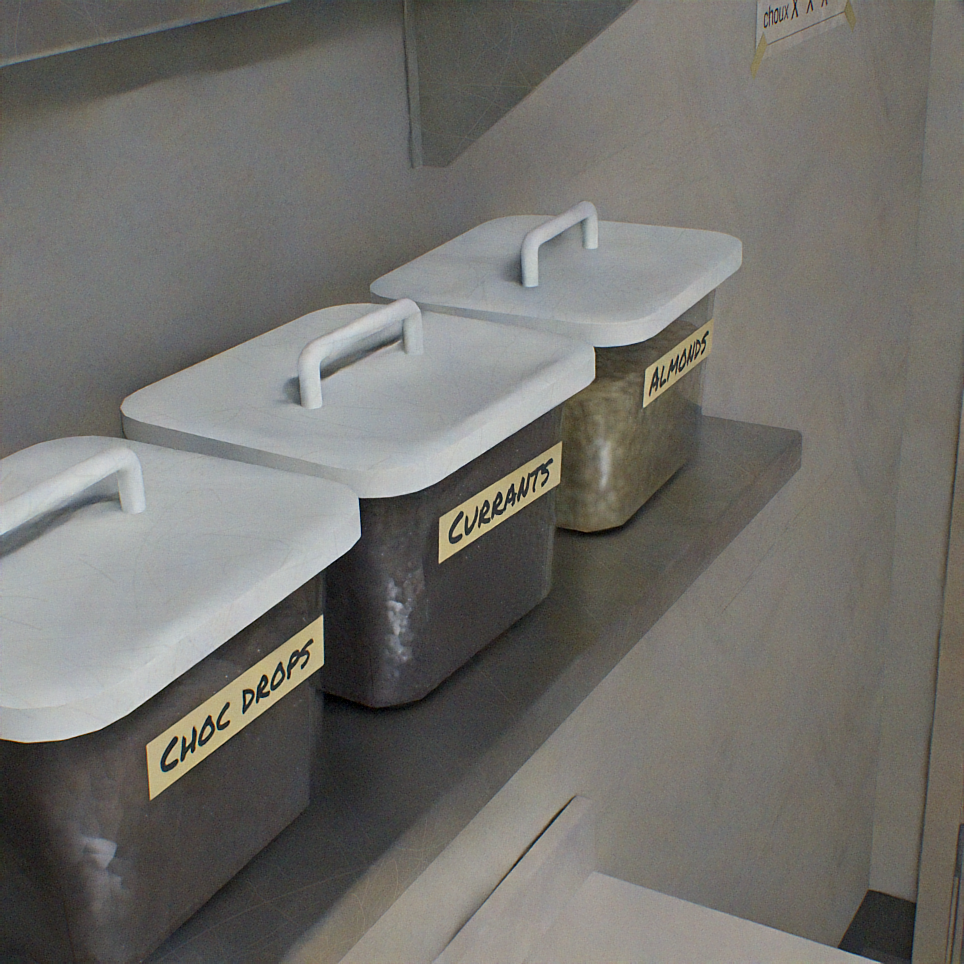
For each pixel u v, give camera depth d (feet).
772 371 5.740
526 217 3.493
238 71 2.857
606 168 4.250
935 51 6.842
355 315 2.908
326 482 2.213
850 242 6.304
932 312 7.279
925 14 6.678
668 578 2.969
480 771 2.413
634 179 4.418
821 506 6.588
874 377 6.963
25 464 2.317
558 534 3.108
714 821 6.058
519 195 3.854
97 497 2.212
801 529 6.395
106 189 2.616
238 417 2.471
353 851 2.212
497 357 2.680
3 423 2.506
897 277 7.010
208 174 2.834
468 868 4.251
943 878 8.339
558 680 2.619
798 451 3.540
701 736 5.751
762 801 6.579
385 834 2.245
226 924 2.081
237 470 2.263
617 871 5.239
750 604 5.985
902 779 8.293
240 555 2.028
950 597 7.716
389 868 2.215
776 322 5.685
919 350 7.378
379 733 2.484
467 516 2.499
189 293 2.844
